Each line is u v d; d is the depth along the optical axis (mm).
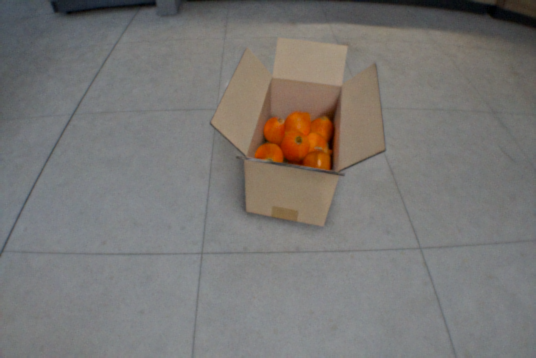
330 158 782
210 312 682
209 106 1164
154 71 1333
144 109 1156
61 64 1411
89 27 1685
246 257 767
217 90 1232
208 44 1490
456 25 1731
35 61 1451
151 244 791
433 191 900
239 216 846
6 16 1975
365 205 868
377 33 1590
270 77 892
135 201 879
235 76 763
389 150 1011
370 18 1722
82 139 1053
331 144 916
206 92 1224
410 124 1099
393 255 768
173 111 1146
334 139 849
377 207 864
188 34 1567
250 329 659
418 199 881
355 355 622
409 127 1088
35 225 824
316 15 1728
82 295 701
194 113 1137
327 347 634
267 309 686
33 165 975
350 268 748
